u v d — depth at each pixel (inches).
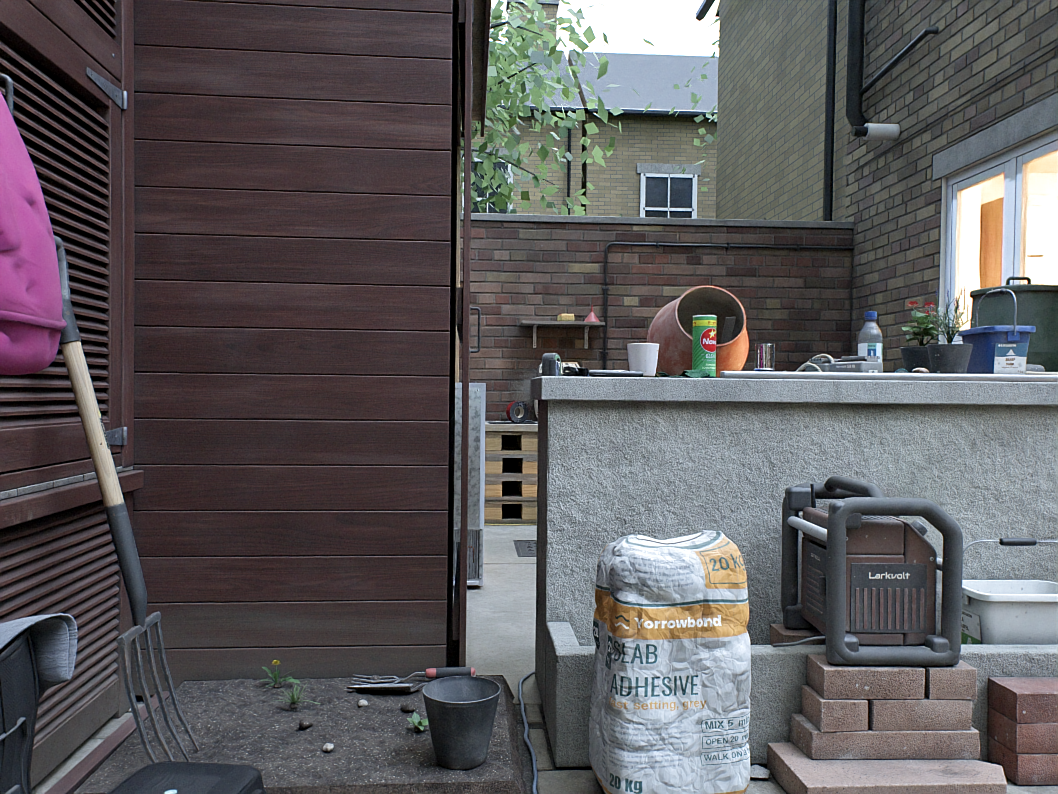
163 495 89.99
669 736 65.58
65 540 74.97
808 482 87.57
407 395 91.60
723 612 66.43
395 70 91.12
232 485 90.46
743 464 87.05
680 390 85.65
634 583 65.62
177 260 89.80
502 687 87.59
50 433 71.48
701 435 86.74
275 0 90.19
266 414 90.61
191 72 89.69
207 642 90.48
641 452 86.36
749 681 67.36
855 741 72.44
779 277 243.23
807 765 71.23
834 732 72.35
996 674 77.95
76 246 76.97
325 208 90.78
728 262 242.07
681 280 241.15
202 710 80.86
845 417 87.80
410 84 91.24
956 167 193.29
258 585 90.77
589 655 75.40
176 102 89.62
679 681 65.83
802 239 243.36
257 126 90.20
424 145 91.42
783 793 71.53
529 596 138.57
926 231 205.80
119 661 86.05
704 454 86.72
